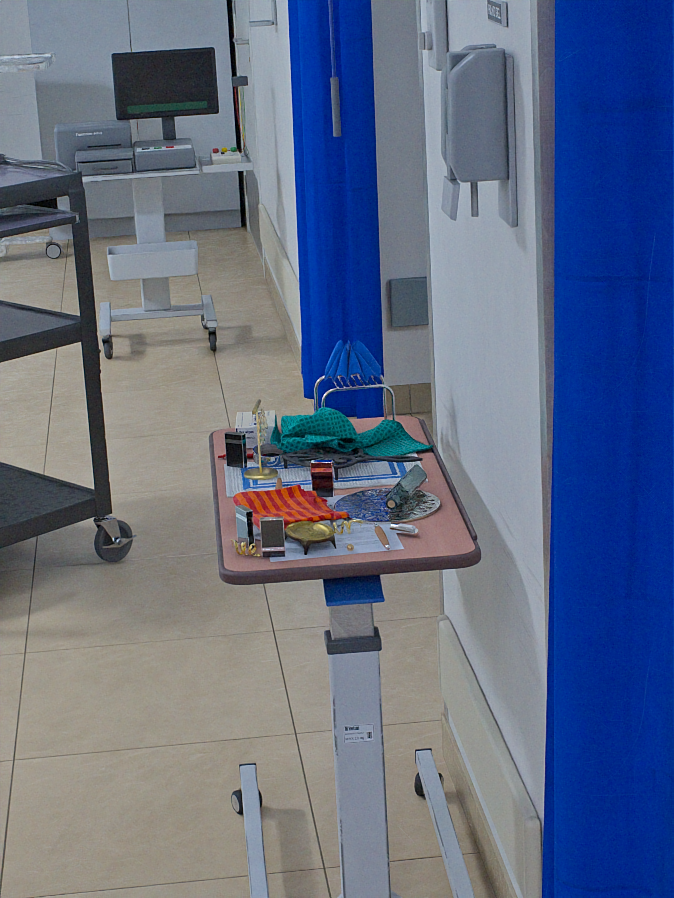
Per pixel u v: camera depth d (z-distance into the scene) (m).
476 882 3.648
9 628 4.980
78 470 6.237
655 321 2.395
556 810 2.645
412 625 4.860
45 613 5.066
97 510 5.308
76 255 5.112
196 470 6.173
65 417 6.839
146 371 7.391
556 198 2.404
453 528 3.215
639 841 2.616
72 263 9.442
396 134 6.400
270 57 7.555
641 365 2.416
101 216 9.976
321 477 3.391
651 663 2.530
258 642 4.807
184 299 8.551
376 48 6.317
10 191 4.939
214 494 3.458
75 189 5.076
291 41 5.851
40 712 4.478
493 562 3.361
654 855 2.601
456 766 3.959
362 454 3.534
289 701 4.468
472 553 3.103
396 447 3.650
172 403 6.941
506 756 3.321
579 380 2.433
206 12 9.754
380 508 3.314
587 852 2.623
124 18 9.720
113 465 6.269
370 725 3.221
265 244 8.352
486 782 3.464
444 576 3.968
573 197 2.372
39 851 3.850
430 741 4.229
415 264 6.526
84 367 5.195
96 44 9.740
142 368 7.437
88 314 5.172
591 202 2.360
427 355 6.616
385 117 6.381
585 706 2.560
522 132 2.813
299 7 5.631
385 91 6.358
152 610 5.048
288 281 7.205
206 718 4.401
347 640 3.177
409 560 3.088
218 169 7.451
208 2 9.742
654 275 2.378
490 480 3.324
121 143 7.514
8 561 5.458
